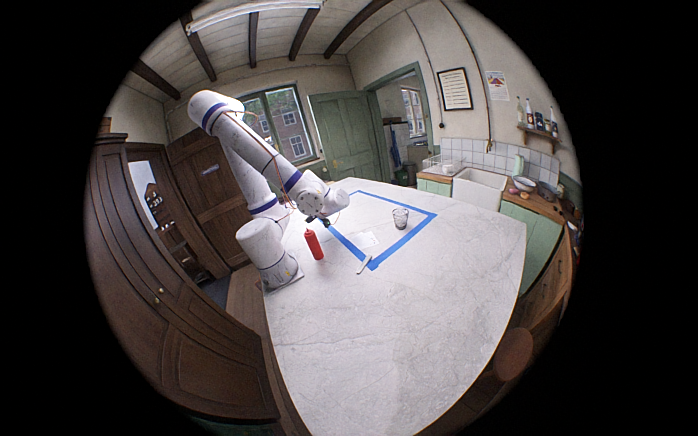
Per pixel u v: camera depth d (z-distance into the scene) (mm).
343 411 161
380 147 2423
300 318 451
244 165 542
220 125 348
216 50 695
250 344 819
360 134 2164
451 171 1123
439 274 450
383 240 711
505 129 640
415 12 450
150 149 778
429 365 215
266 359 836
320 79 1822
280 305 515
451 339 248
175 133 1182
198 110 296
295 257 750
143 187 1095
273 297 556
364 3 499
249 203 623
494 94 550
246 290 1616
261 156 414
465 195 951
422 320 337
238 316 1265
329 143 2037
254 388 471
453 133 1187
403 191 1146
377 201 1106
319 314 454
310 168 2312
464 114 960
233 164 528
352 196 1321
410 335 312
